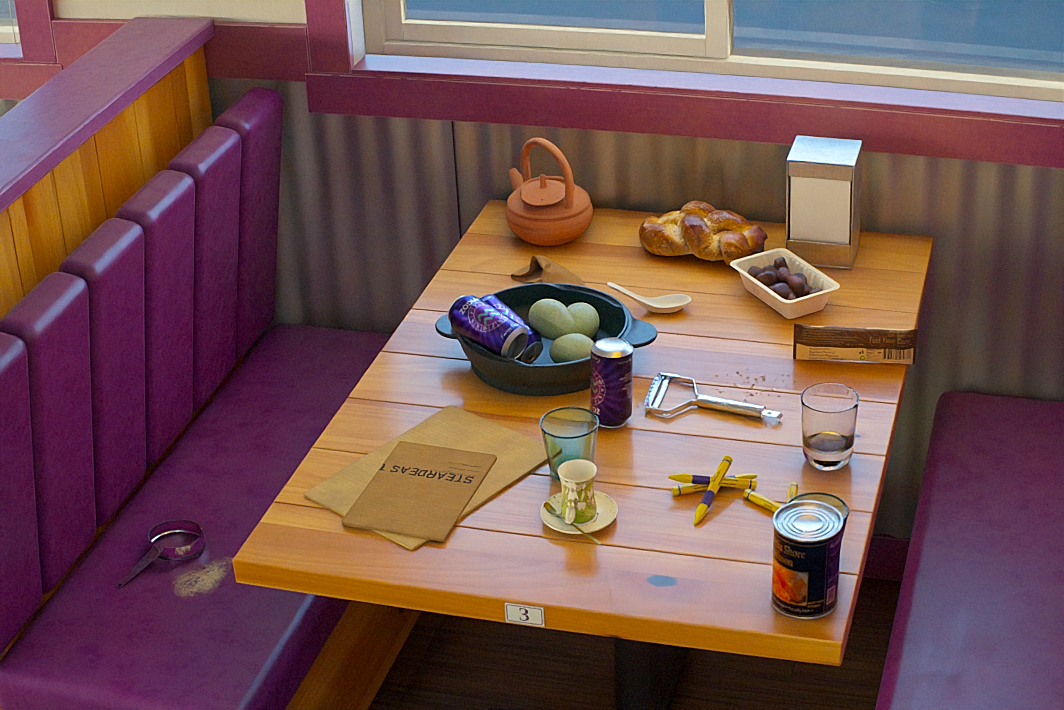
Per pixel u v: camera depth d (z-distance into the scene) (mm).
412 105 3308
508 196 3365
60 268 2754
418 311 2989
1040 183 3050
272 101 3313
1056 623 2654
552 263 3083
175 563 2909
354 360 3454
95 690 2640
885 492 3447
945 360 3264
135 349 2953
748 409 2647
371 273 3521
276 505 2519
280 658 2698
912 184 3124
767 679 3290
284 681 2692
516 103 3248
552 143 3283
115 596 2836
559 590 2321
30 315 2610
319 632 2813
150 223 2905
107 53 3211
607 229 3218
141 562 2891
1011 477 3000
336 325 3614
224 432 3252
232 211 3233
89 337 2775
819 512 2238
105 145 3052
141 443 3071
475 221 3273
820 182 2985
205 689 2630
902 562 3498
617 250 3145
